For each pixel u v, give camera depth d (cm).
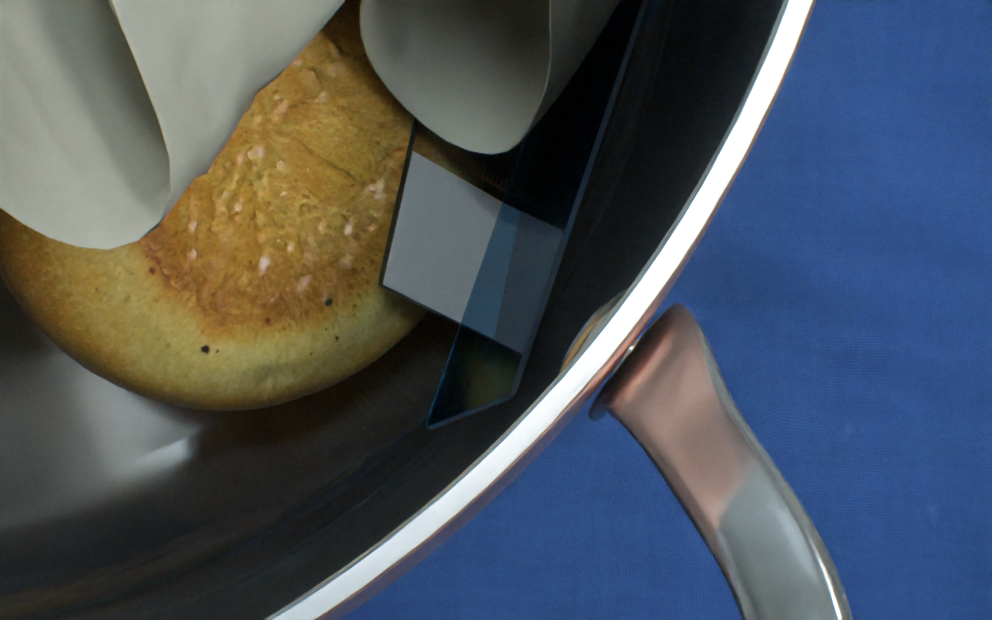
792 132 38.5
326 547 35.1
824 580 26.3
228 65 30.8
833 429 38.0
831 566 26.3
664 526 37.8
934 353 38.1
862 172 38.4
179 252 33.8
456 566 37.8
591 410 29.4
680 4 36.4
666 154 34.5
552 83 32.9
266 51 31.4
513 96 35.1
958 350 38.1
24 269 33.5
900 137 38.5
